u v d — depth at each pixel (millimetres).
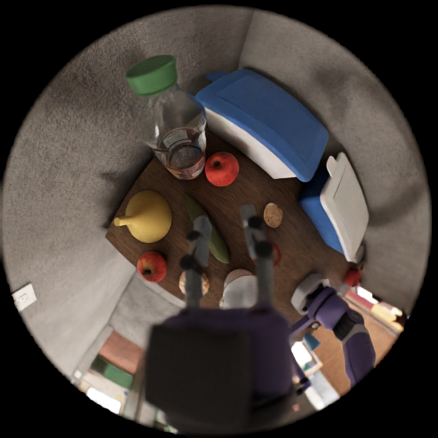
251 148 215
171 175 257
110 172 177
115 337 1222
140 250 268
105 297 568
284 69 108
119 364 1370
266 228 285
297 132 154
